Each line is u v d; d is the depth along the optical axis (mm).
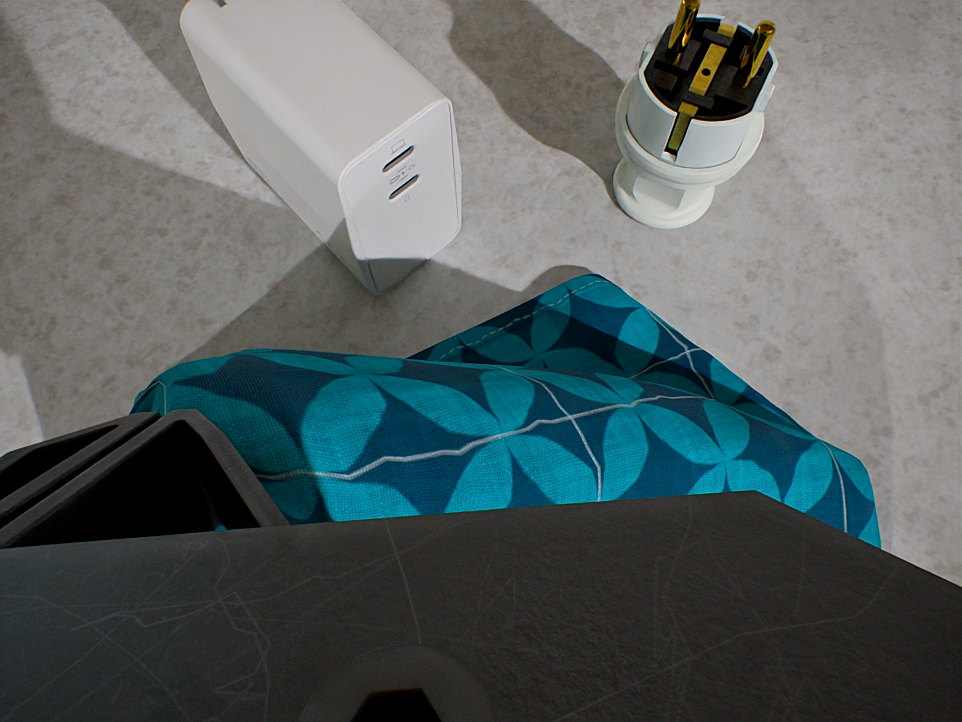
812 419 222
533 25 276
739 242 243
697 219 246
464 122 262
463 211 249
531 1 280
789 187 250
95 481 71
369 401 119
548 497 137
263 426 104
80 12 282
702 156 204
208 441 81
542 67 270
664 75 198
